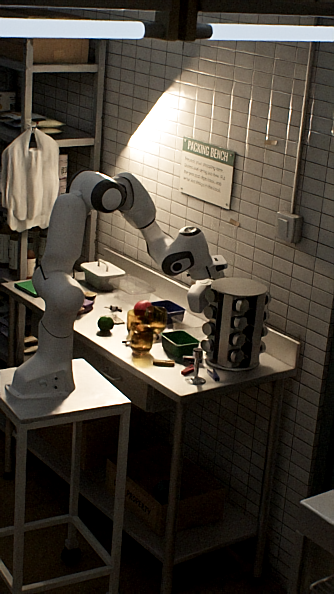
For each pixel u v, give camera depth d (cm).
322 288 334.9
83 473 396.7
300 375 349.3
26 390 319.0
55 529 398.3
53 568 373.6
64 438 407.2
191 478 386.5
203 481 379.8
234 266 369.8
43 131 419.1
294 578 167.9
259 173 352.0
